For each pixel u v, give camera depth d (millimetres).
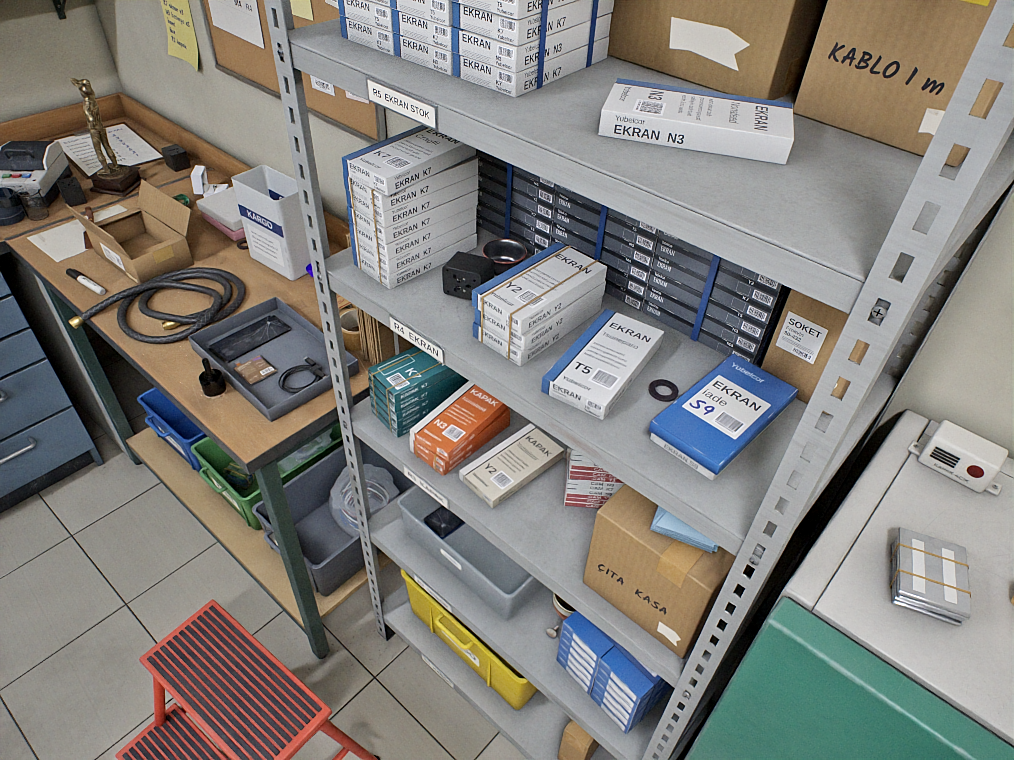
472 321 1020
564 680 1350
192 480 2122
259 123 1810
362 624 1947
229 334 1511
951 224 468
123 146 2129
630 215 648
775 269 576
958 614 726
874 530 828
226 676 1354
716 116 679
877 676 701
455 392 1304
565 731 1480
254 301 1605
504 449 1266
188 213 1631
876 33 670
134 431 2430
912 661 710
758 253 579
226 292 1597
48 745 1685
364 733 1738
